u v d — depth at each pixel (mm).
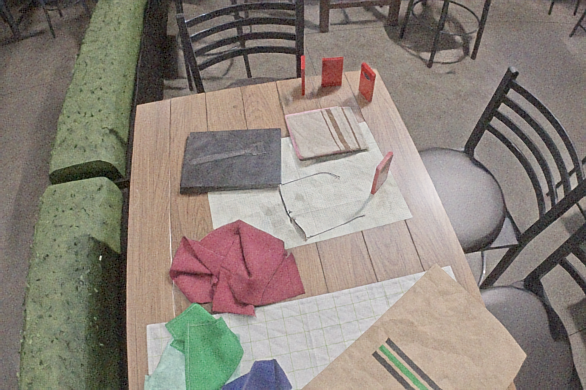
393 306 737
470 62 2805
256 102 1059
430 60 2700
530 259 1899
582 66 2847
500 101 1219
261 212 864
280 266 774
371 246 814
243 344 705
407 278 771
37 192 2197
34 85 2801
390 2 2879
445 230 831
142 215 865
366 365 678
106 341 1148
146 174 930
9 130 2522
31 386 987
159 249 817
